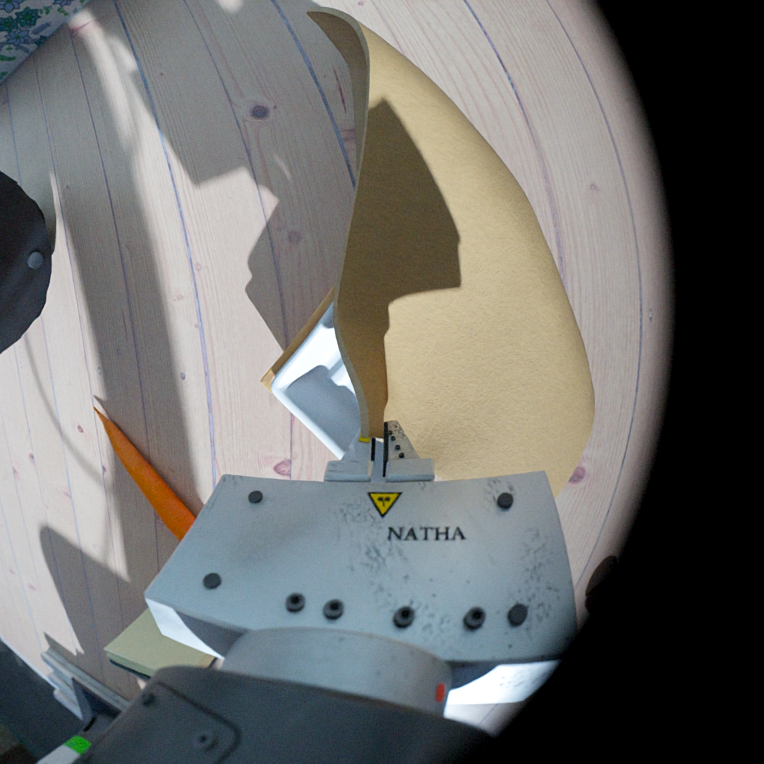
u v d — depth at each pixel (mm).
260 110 206
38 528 486
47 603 500
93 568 394
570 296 54
